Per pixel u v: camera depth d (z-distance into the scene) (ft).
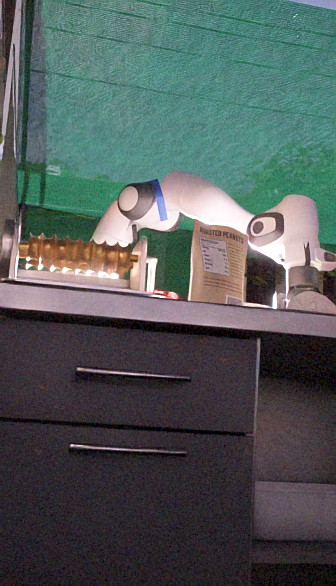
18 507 3.372
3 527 3.341
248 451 3.654
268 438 5.809
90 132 12.637
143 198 6.403
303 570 5.666
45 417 3.476
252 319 3.689
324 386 5.994
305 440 5.871
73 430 3.492
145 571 3.438
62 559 3.369
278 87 11.167
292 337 3.783
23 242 4.555
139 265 4.608
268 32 10.064
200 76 10.999
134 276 4.783
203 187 6.247
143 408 3.584
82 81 11.289
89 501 3.445
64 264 4.588
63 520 3.404
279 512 4.148
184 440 3.597
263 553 3.759
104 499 3.461
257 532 4.135
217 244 4.533
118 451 3.379
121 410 3.559
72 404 3.515
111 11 9.852
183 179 6.369
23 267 15.776
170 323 3.597
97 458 3.491
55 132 12.735
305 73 10.841
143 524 3.477
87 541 3.408
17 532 3.350
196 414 3.634
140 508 3.489
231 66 10.753
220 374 3.700
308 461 5.843
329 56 10.478
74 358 3.559
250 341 3.767
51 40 10.469
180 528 3.511
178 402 3.627
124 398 3.573
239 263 4.597
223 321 3.654
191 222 16.177
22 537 3.351
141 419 3.571
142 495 3.503
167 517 3.508
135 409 3.575
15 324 3.530
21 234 15.797
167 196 6.452
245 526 3.579
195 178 6.354
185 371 3.664
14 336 3.518
